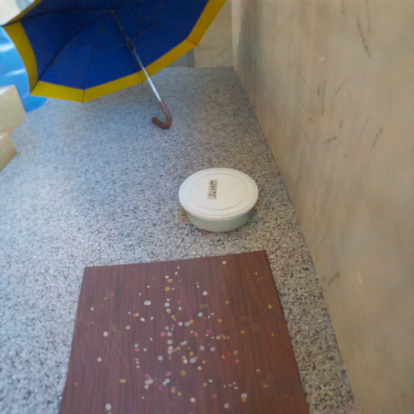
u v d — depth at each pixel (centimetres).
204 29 118.8
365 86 29.4
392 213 27.0
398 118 24.2
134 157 85.2
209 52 152.5
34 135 106.0
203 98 118.3
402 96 23.0
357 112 32.4
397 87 23.6
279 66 64.7
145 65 134.3
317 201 50.3
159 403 34.6
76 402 34.3
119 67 127.3
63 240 60.8
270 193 69.9
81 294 48.8
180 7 106.0
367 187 32.2
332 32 34.7
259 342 41.5
